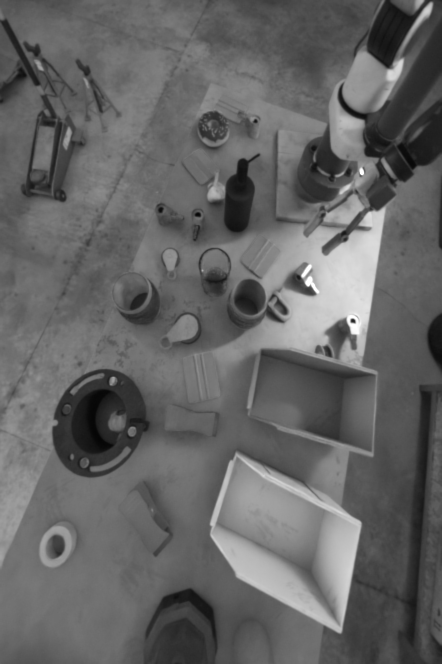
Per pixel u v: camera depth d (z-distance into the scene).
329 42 2.123
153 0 2.130
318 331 0.592
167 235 0.633
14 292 1.434
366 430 0.445
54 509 0.474
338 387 0.558
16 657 0.420
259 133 0.733
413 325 1.522
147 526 0.436
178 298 0.593
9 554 0.453
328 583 0.412
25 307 1.416
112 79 1.881
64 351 1.368
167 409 0.482
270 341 0.579
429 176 1.820
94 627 0.435
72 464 0.411
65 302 1.436
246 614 0.451
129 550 0.465
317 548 0.474
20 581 0.445
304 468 0.516
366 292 0.624
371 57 0.440
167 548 0.469
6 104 1.766
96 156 1.699
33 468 1.222
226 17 2.128
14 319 1.396
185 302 0.591
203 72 1.952
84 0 2.081
